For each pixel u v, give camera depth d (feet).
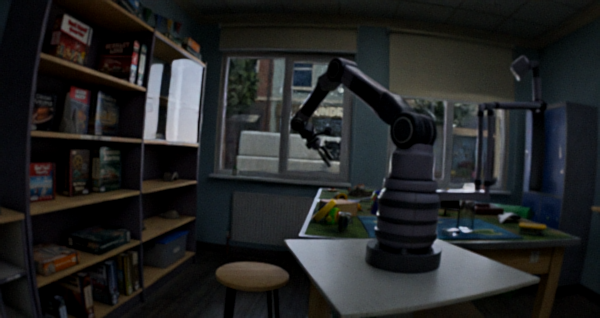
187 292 8.796
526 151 10.588
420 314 6.506
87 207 7.150
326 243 3.506
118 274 7.022
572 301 7.414
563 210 8.045
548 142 9.094
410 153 2.724
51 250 5.167
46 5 4.044
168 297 8.276
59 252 5.170
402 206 2.659
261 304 8.561
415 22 11.999
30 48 4.067
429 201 2.653
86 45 5.894
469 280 2.350
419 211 2.637
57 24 5.033
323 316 4.214
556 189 8.458
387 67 12.345
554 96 10.580
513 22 10.270
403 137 2.789
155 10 9.589
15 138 4.086
